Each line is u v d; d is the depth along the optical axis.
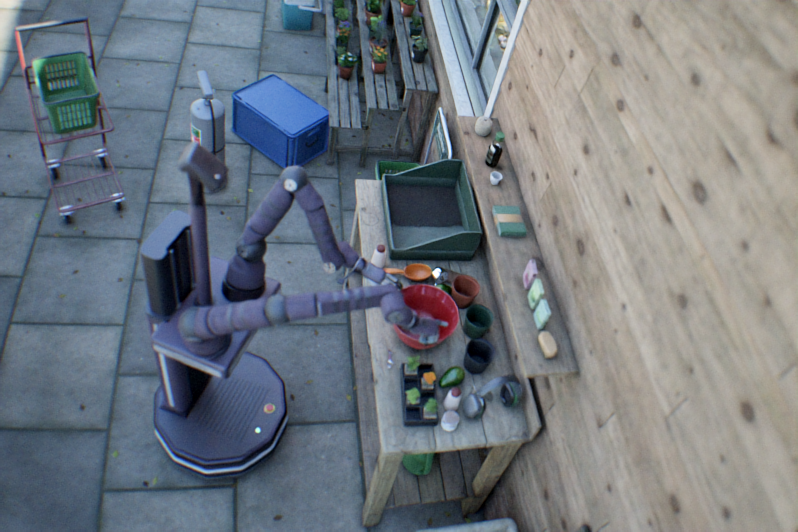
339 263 2.400
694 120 1.705
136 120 4.198
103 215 3.588
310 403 3.229
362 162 4.555
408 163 4.167
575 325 2.298
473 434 2.458
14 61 4.192
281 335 3.449
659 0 1.880
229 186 4.066
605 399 2.078
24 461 2.524
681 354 1.707
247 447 2.722
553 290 2.483
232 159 4.239
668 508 1.722
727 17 1.591
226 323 2.000
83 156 3.684
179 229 2.161
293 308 1.975
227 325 2.001
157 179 3.910
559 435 2.377
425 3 4.845
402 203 3.204
